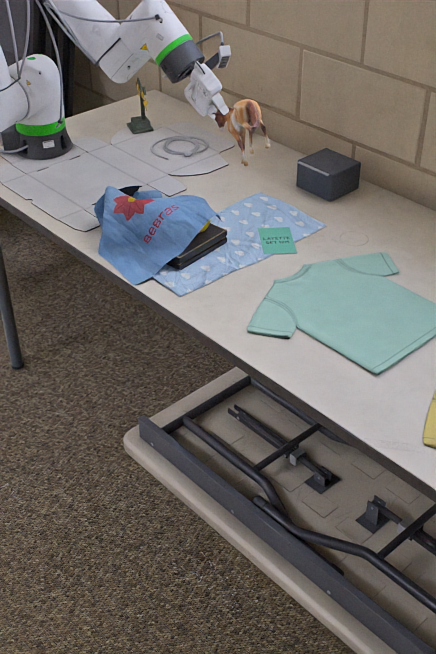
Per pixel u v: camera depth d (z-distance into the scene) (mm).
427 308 1735
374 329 1679
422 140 2053
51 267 3249
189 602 2042
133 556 2152
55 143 2310
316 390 1540
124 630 1982
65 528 2227
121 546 2178
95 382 2701
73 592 2067
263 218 2046
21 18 2720
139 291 1807
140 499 2305
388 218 2044
